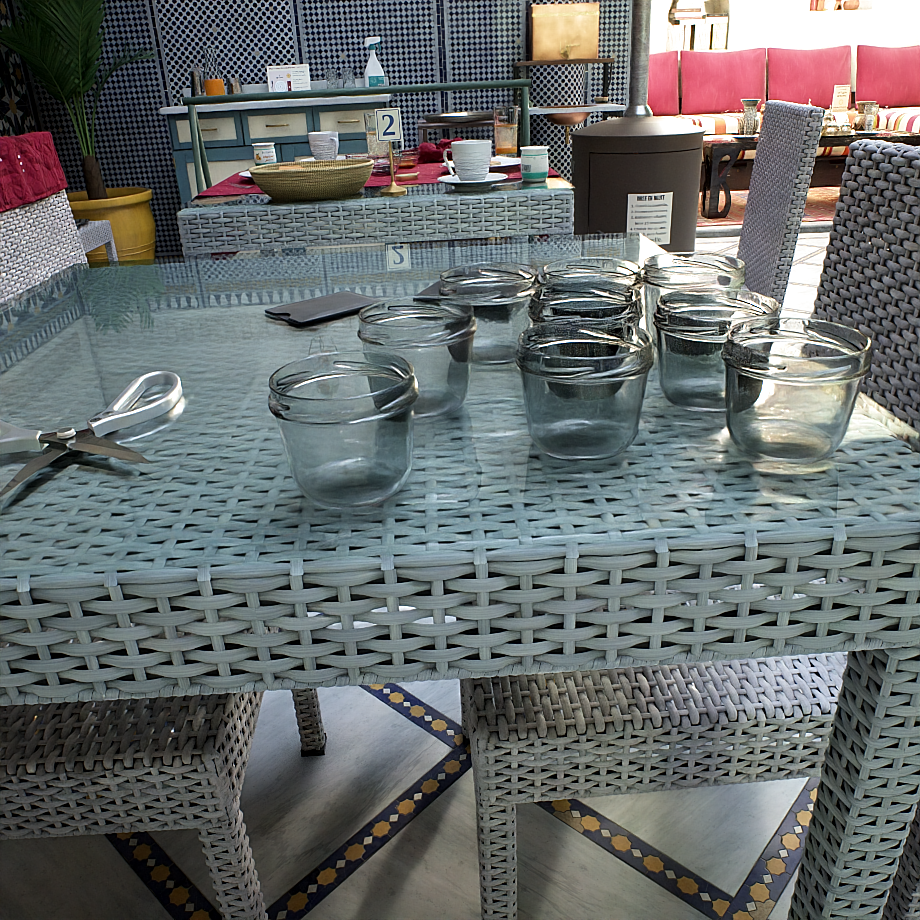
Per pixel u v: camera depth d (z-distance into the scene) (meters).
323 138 2.127
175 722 0.720
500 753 0.698
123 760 0.683
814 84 6.448
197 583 0.407
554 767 0.709
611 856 1.076
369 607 0.416
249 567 0.404
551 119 4.005
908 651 0.446
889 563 0.422
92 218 3.816
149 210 4.051
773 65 6.458
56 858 1.107
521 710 0.716
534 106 4.442
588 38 3.967
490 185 1.637
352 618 0.419
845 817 0.513
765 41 6.503
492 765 0.703
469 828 1.128
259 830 1.139
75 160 4.253
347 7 3.999
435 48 4.101
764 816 1.121
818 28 6.475
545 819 1.136
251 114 3.813
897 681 0.456
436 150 2.106
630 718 0.702
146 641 0.421
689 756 0.713
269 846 1.114
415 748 1.269
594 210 2.720
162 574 0.402
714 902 1.008
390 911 1.018
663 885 1.033
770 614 0.432
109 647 0.420
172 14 3.974
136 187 4.183
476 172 1.608
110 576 0.404
